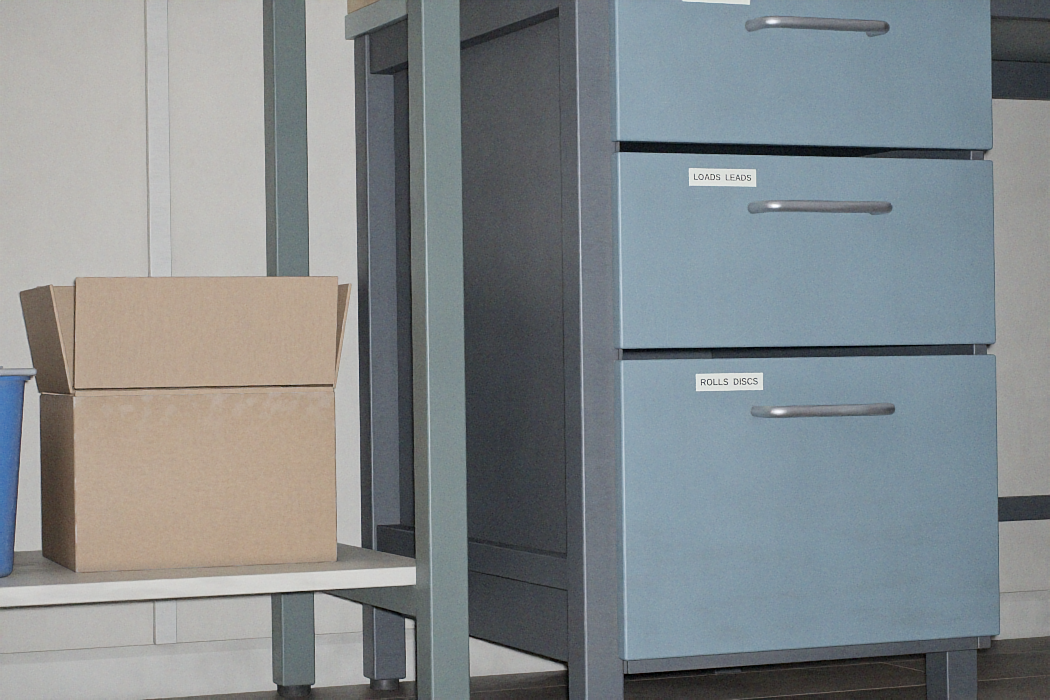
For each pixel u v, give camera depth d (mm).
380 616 2716
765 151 2446
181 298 2296
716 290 2205
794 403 2236
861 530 2263
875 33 2255
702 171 2200
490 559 2392
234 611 2733
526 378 2364
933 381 2295
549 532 2316
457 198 2241
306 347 2347
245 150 2741
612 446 2181
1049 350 3166
